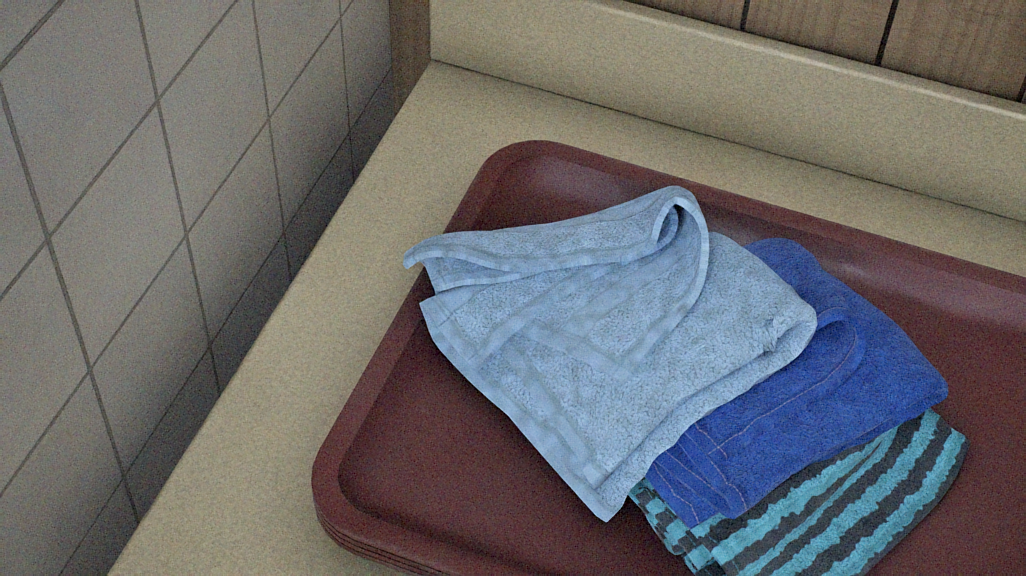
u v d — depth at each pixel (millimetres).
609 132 1048
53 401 784
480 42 1061
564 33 1026
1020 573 805
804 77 978
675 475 790
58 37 687
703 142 1044
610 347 816
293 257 1059
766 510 787
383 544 785
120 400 860
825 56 970
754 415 794
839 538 804
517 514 820
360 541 790
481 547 803
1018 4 903
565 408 820
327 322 931
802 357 821
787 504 790
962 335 911
